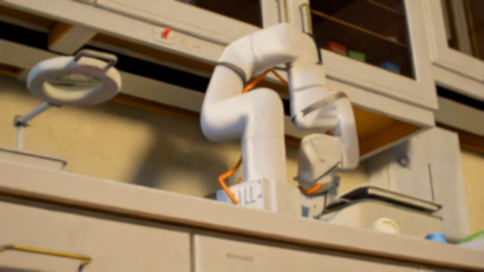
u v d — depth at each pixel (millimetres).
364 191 2212
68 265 1252
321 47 2369
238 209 1452
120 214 1364
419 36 2479
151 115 2244
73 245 1268
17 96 2029
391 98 2346
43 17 1895
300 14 2204
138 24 1911
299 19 2196
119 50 2029
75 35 1870
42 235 1243
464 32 2730
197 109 2234
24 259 1214
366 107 2281
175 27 1955
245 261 1445
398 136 2493
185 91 2136
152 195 1360
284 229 1498
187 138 2289
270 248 1487
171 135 2261
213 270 1401
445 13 2700
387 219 2196
